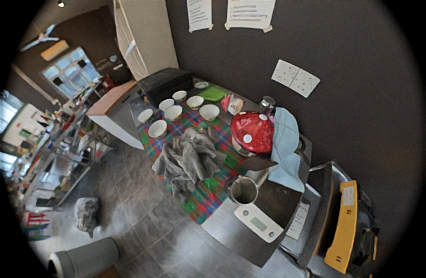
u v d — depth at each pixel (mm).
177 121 378
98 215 448
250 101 472
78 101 852
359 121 108
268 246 126
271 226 149
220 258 437
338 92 141
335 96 156
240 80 440
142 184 841
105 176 793
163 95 409
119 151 1061
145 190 806
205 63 507
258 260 104
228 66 422
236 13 184
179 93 452
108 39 1331
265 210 170
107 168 870
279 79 273
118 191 725
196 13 249
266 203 180
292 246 219
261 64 303
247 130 201
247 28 217
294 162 263
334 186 176
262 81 358
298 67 207
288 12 97
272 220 153
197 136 281
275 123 230
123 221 528
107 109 400
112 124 518
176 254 435
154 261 337
